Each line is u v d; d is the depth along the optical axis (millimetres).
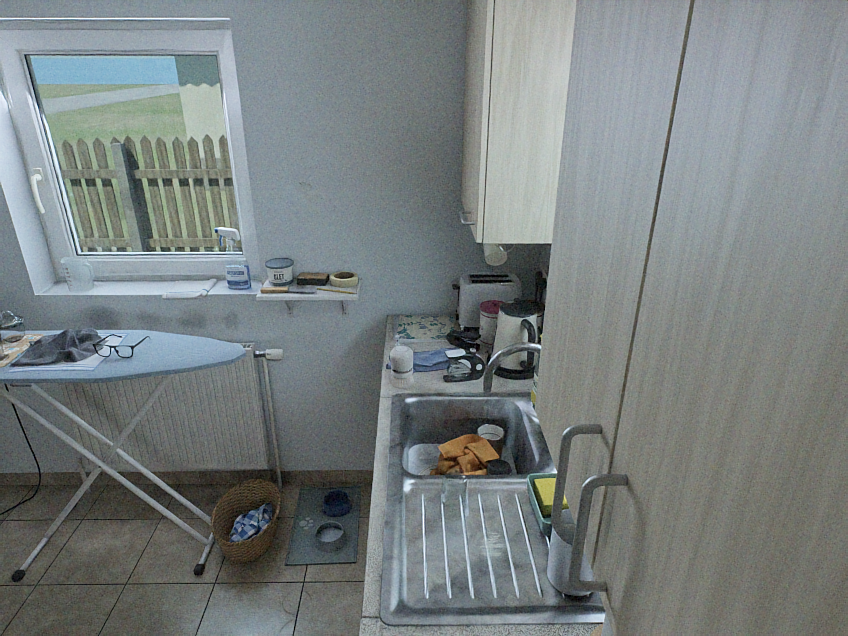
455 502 1359
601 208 551
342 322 2338
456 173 2092
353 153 2057
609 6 526
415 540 1252
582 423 616
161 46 2029
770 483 293
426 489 1399
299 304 2302
